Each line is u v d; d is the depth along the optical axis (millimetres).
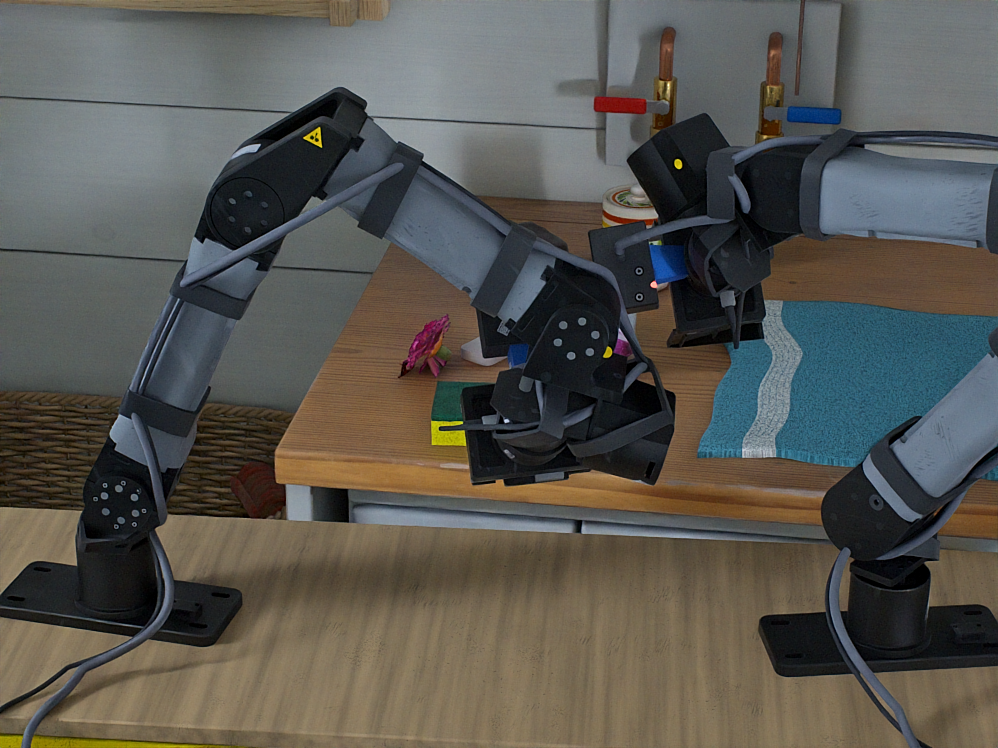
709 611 1709
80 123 2587
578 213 2484
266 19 2497
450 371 2076
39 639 1665
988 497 1843
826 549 1803
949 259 2355
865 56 2405
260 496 2565
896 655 1627
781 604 1720
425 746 1547
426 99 2504
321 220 2588
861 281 2295
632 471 1584
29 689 1600
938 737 1549
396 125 2525
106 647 1655
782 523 1868
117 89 2560
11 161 2622
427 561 1780
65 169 2614
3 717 1569
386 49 2488
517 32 2455
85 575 1671
